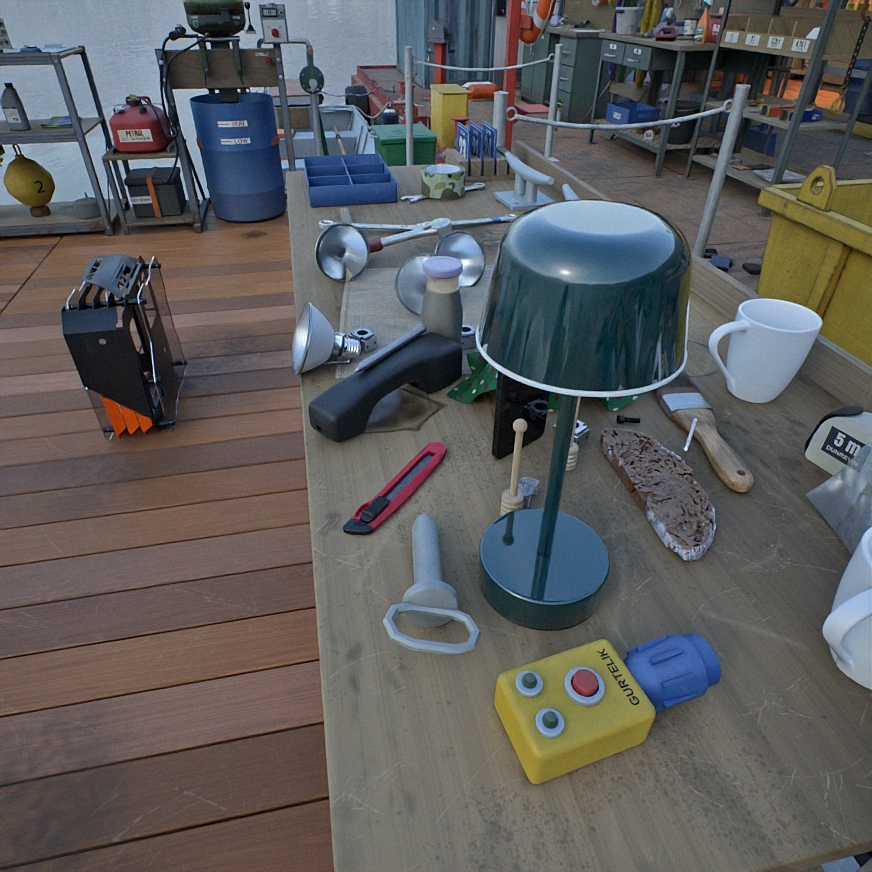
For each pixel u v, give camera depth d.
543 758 0.367
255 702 1.280
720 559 0.542
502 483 0.623
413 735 0.415
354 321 0.916
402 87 7.354
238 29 3.224
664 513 0.570
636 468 0.623
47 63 3.101
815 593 0.512
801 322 0.721
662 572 0.530
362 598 0.507
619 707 0.389
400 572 0.529
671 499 0.585
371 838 0.365
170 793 1.137
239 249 3.440
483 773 0.395
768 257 1.960
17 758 1.187
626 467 0.622
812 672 0.453
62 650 1.379
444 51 7.478
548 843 0.363
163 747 1.204
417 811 0.377
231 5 3.126
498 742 0.411
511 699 0.395
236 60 3.244
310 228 1.265
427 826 0.370
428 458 0.649
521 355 0.342
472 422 0.709
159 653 1.373
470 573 0.528
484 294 0.980
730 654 0.465
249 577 1.549
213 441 2.010
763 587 0.517
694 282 0.998
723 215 3.950
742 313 0.701
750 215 3.951
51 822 1.097
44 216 3.711
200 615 1.456
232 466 1.906
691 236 3.626
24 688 1.304
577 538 0.514
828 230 1.670
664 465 0.625
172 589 1.518
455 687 0.443
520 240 0.332
